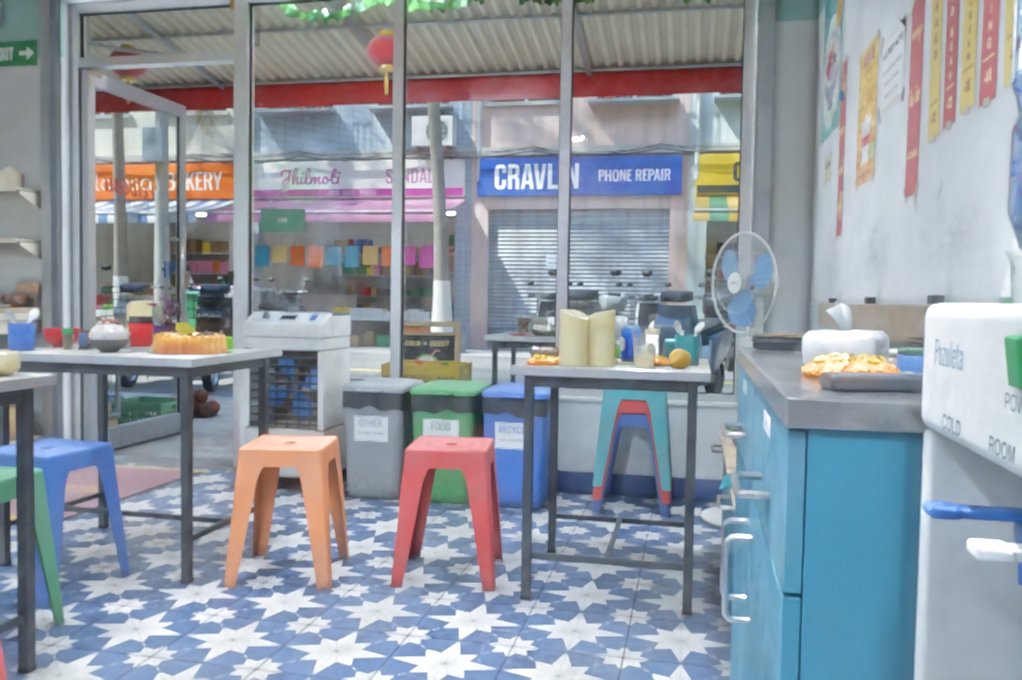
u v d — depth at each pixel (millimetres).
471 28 5364
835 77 3318
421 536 3088
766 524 1002
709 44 5366
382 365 4628
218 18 5368
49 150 4642
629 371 2533
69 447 2712
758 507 1124
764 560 1015
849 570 805
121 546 2804
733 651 1614
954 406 650
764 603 1001
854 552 803
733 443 2953
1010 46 1449
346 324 4291
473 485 2754
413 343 5730
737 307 3585
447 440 2961
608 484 4094
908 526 792
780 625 825
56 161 4697
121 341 2840
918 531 790
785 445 824
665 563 2579
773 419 951
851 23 3005
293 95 6296
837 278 3156
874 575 800
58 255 4725
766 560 990
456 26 5349
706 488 4047
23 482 2071
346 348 4309
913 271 2060
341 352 4239
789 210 3922
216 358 2819
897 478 792
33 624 2105
